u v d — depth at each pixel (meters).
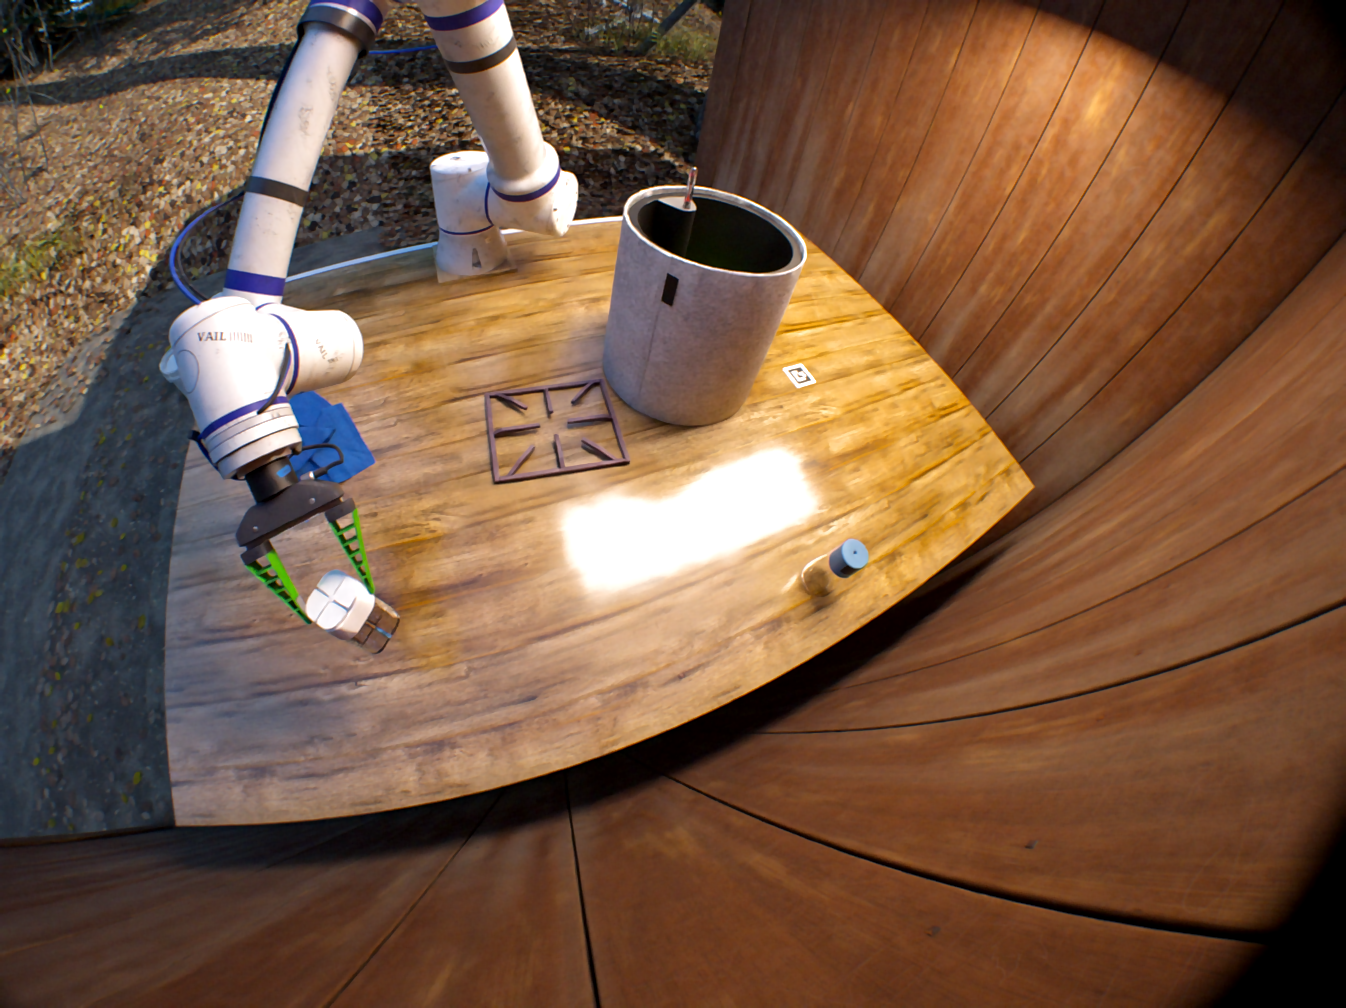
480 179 0.917
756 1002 0.087
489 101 0.607
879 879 0.137
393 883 0.349
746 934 0.141
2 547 1.247
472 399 0.865
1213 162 0.318
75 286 2.357
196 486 0.683
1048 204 0.772
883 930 0.099
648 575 0.672
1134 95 0.426
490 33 0.483
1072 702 0.166
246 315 0.360
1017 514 1.084
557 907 0.242
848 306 1.181
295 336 0.416
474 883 0.330
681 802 0.448
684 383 0.766
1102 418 0.767
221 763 0.409
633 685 0.566
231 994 0.097
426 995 0.129
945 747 0.240
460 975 0.152
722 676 0.577
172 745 0.401
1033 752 0.154
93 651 1.002
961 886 0.100
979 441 0.895
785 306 0.690
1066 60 0.540
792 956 0.109
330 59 0.405
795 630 0.621
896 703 0.417
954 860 0.117
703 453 0.822
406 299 1.050
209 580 0.580
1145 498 0.347
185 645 0.504
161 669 1.052
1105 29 0.406
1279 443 0.124
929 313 1.301
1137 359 0.641
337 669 0.536
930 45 0.883
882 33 1.012
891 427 0.898
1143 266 0.569
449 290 1.078
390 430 0.805
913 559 0.698
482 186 0.918
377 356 0.923
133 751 0.838
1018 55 0.654
